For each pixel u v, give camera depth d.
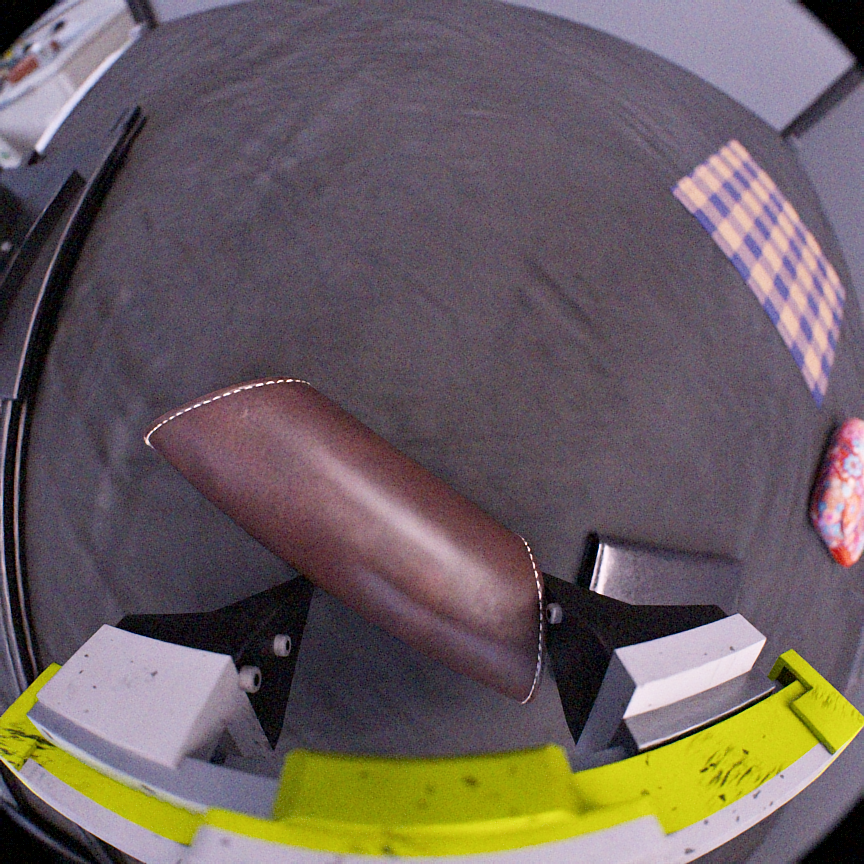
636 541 0.159
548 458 0.160
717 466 0.169
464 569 0.099
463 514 0.107
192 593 0.137
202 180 0.161
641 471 0.164
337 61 0.182
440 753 0.138
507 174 0.177
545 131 0.186
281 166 0.166
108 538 0.135
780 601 0.165
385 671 0.142
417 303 0.162
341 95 0.177
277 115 0.171
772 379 0.182
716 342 0.179
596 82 0.205
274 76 0.176
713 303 0.182
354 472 0.100
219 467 0.097
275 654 0.080
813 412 0.186
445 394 0.159
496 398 0.160
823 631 0.168
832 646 0.168
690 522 0.163
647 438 0.166
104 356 0.145
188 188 0.159
